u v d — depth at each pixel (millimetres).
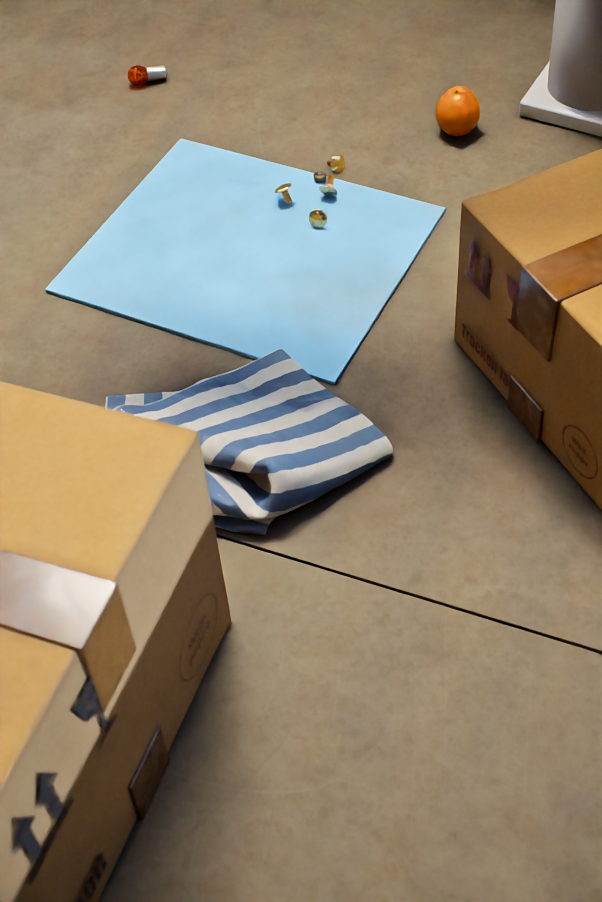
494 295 1025
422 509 1013
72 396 1116
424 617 945
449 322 1154
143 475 763
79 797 734
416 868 817
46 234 1269
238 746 882
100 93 1433
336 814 845
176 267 1218
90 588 707
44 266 1236
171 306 1182
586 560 972
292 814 846
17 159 1357
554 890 803
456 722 886
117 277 1213
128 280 1209
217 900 810
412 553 985
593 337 909
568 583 959
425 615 946
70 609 698
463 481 1030
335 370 1115
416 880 812
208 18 1531
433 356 1126
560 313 938
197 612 868
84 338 1165
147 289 1199
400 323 1157
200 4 1554
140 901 812
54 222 1281
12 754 643
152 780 848
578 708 888
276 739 884
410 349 1134
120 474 764
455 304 1170
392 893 807
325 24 1508
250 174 1311
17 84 1455
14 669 676
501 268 997
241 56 1470
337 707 898
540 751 868
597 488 992
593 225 988
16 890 676
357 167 1316
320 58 1458
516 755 867
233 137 1363
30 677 673
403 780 859
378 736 882
